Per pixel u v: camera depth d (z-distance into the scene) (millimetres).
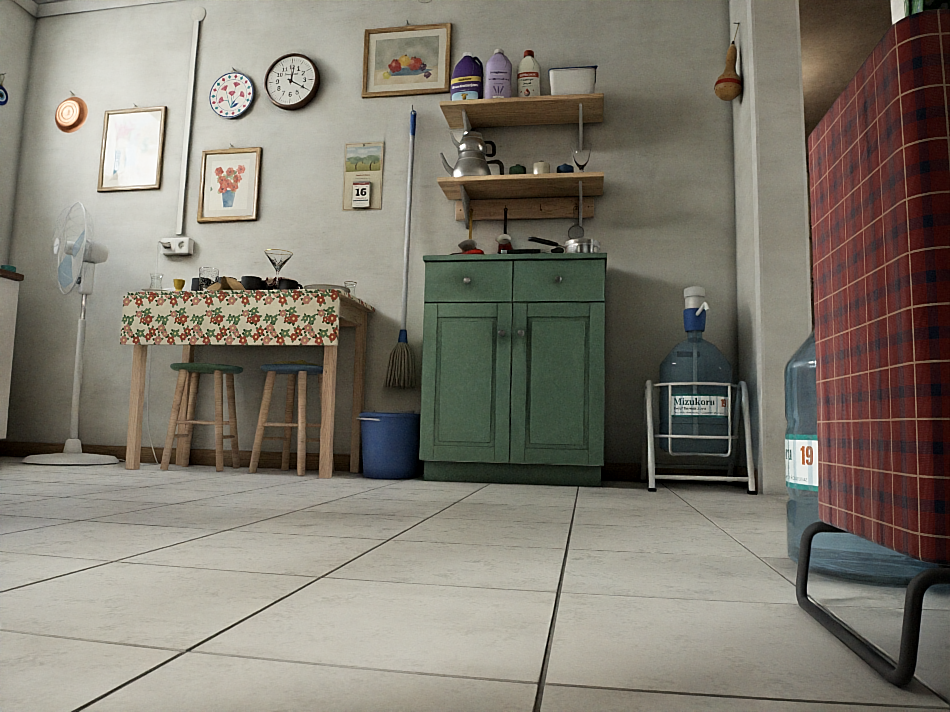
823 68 4067
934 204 590
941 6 1089
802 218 2430
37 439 3344
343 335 3138
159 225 3351
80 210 3436
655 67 3029
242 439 3167
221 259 3276
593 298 2576
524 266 2631
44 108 3538
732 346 2858
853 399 732
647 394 2551
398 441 2694
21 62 3525
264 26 3370
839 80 4199
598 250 2714
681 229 2940
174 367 2867
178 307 2766
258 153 3282
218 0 3429
